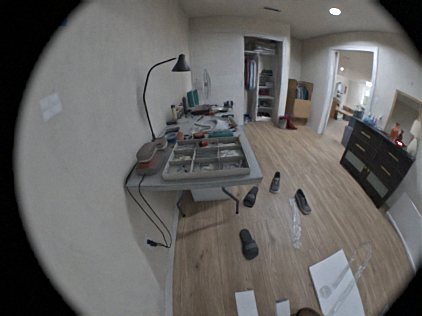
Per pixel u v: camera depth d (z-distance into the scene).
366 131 1.073
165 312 0.347
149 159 0.483
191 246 0.871
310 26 1.264
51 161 0.107
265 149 2.036
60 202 0.122
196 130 0.843
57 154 0.129
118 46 0.287
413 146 0.393
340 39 1.088
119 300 0.157
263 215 1.111
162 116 0.948
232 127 0.860
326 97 2.093
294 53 2.393
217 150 0.630
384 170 0.816
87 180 0.249
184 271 0.692
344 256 0.612
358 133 1.223
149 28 0.463
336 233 0.831
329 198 1.179
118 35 0.249
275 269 0.699
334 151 1.996
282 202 1.215
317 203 1.152
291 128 2.716
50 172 0.101
